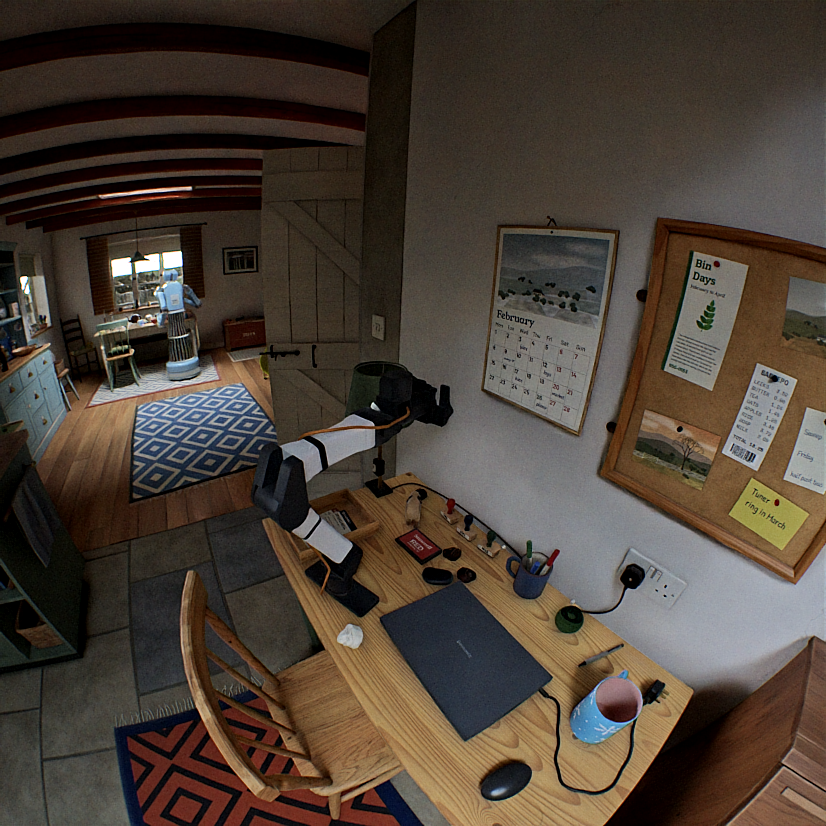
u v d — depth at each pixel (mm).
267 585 1555
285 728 600
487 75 624
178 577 1492
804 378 324
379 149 1044
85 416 3007
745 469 422
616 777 359
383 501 1118
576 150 538
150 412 3200
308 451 564
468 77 667
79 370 3883
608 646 631
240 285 5507
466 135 741
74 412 3073
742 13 180
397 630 672
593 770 384
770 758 187
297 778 390
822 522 310
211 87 1143
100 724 710
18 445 903
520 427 842
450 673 581
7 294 2130
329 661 850
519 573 774
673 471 532
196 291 5004
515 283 750
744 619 423
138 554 1565
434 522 1037
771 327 354
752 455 409
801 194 260
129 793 523
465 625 688
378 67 926
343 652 633
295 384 1785
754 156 296
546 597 779
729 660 439
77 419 2935
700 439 483
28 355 2237
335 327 1700
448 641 650
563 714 499
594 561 718
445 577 822
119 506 1882
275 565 1680
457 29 626
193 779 661
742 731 305
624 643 632
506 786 364
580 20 397
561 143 557
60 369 2986
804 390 327
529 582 749
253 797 663
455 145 780
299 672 803
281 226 1463
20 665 725
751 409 403
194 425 3011
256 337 5625
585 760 405
